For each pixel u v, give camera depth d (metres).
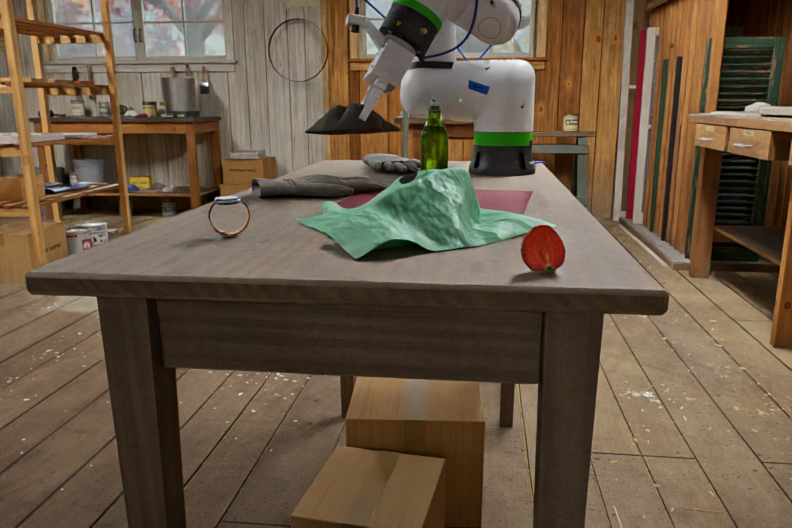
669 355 2.491
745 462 1.754
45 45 5.650
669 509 1.552
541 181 1.396
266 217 0.969
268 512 1.542
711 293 3.288
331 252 0.744
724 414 2.024
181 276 0.645
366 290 0.622
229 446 1.839
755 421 1.978
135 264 0.691
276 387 2.217
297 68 5.420
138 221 5.280
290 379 2.281
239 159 5.269
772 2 4.037
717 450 1.814
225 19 5.376
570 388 0.673
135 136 5.714
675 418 1.997
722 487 1.641
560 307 0.605
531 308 0.609
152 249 0.760
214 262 0.699
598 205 5.404
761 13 4.244
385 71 1.225
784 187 3.804
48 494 1.613
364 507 1.221
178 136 5.671
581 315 0.653
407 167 1.569
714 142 3.073
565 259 0.710
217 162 5.595
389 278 0.635
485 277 0.638
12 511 1.546
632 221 4.902
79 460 1.766
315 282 0.629
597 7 5.054
